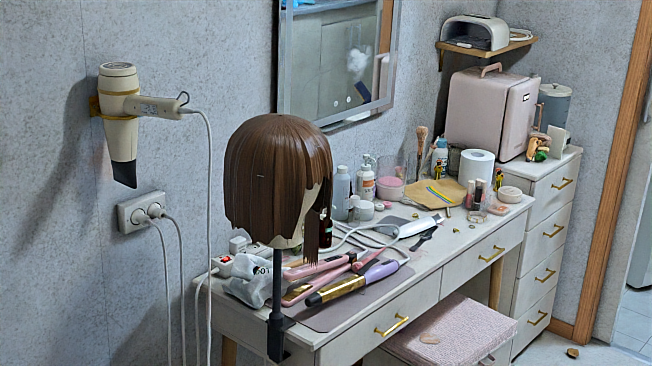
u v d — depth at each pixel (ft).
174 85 5.659
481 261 7.386
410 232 6.973
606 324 9.679
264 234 4.923
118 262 5.738
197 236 6.322
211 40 5.814
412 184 8.023
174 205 6.016
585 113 8.884
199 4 5.620
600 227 9.122
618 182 8.822
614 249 9.324
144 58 5.376
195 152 6.025
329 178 5.240
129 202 5.582
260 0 6.095
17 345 5.252
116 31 5.132
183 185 6.028
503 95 8.017
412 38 7.977
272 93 6.528
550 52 8.952
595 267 9.311
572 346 9.717
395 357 7.192
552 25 8.845
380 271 6.158
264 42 6.270
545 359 9.435
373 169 8.130
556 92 8.460
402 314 6.404
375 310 6.029
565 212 9.057
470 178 8.096
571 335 9.806
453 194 7.948
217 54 5.903
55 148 5.029
